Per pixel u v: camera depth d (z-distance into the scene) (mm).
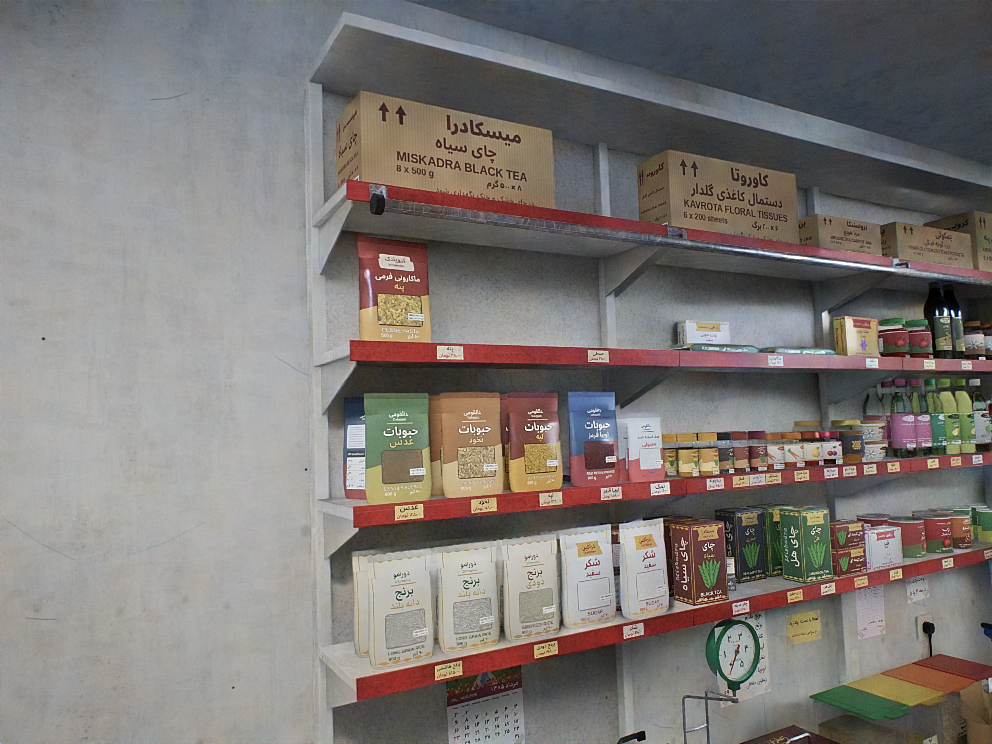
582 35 1938
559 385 1865
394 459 1364
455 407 1452
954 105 2460
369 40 1412
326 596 1497
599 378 1930
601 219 1622
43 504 1310
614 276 1886
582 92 1663
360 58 1478
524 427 1519
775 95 2337
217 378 1474
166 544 1403
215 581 1441
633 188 2044
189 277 1463
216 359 1476
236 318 1501
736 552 1931
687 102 1780
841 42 2021
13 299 1313
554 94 1668
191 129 1488
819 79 2237
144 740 1358
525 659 1436
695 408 2093
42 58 1366
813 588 1868
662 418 2028
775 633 2205
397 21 1741
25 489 1298
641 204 1919
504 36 1891
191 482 1434
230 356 1489
